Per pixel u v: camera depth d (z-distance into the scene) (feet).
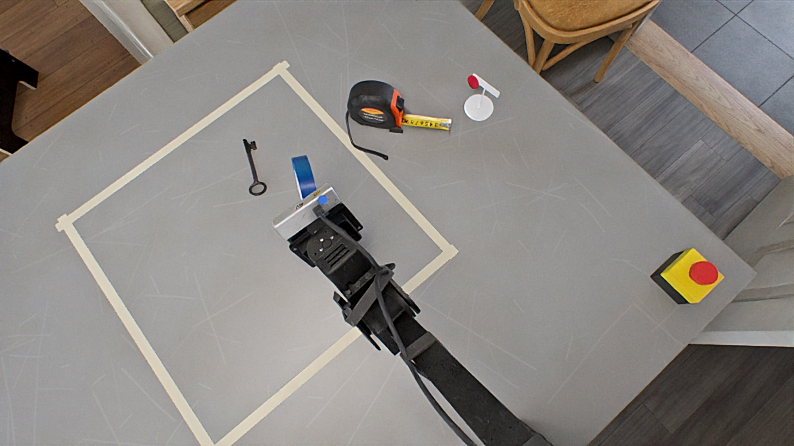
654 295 2.479
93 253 2.676
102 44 5.893
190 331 2.528
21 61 5.541
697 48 5.519
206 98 2.932
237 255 2.637
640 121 5.287
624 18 4.013
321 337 2.490
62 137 2.897
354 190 2.717
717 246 2.538
